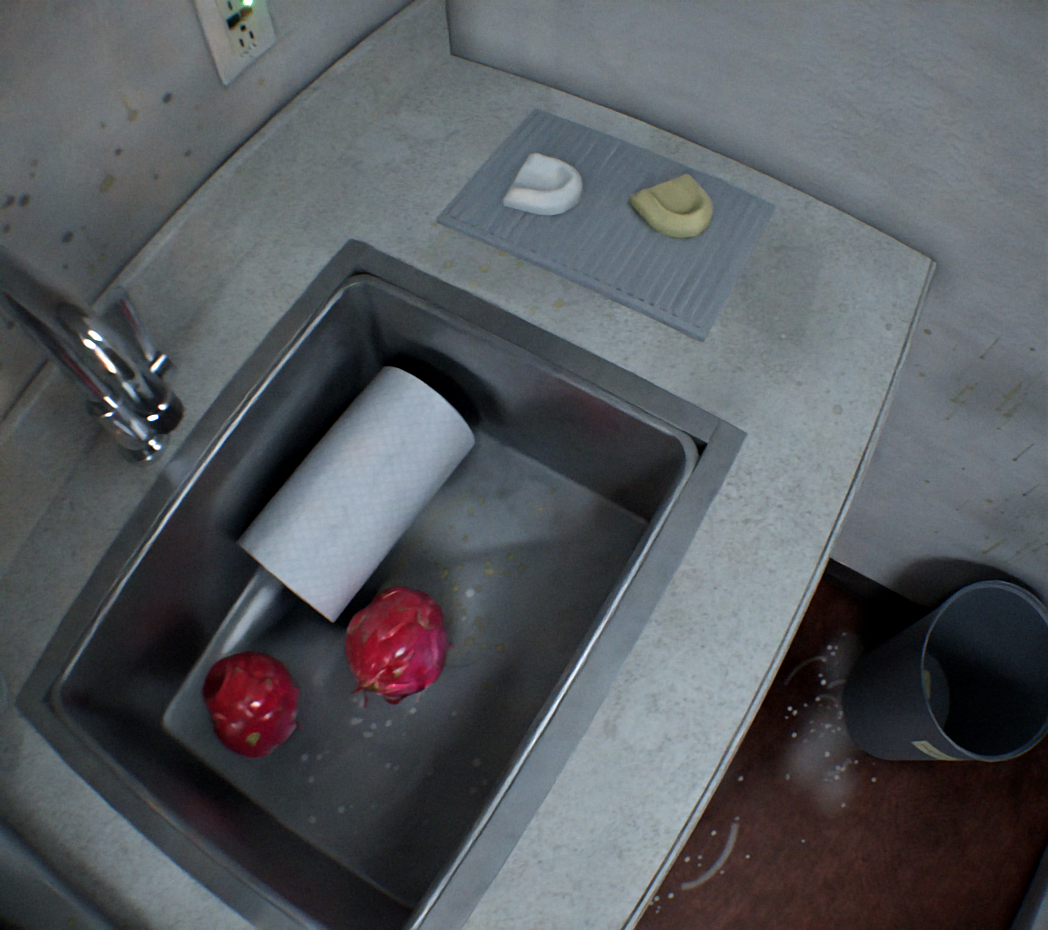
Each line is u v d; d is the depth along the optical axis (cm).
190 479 60.1
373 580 77.6
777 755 134.9
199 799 56.2
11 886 42.0
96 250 53.8
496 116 78.3
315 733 70.7
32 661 53.0
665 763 51.9
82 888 45.3
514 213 71.1
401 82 77.8
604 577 78.1
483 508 81.0
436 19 76.3
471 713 72.1
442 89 80.4
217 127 59.5
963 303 73.8
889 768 133.0
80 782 49.1
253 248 70.6
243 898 46.3
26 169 42.9
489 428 82.7
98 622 54.7
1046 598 108.7
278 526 66.7
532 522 80.5
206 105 56.7
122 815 48.1
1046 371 73.4
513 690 73.2
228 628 74.9
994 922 117.2
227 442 62.1
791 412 63.7
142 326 54.0
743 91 67.9
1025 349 73.1
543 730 52.7
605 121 78.2
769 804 130.9
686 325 66.0
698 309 66.8
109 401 53.7
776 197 74.1
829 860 125.7
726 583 57.5
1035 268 63.9
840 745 135.4
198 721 70.5
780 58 62.2
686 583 57.5
